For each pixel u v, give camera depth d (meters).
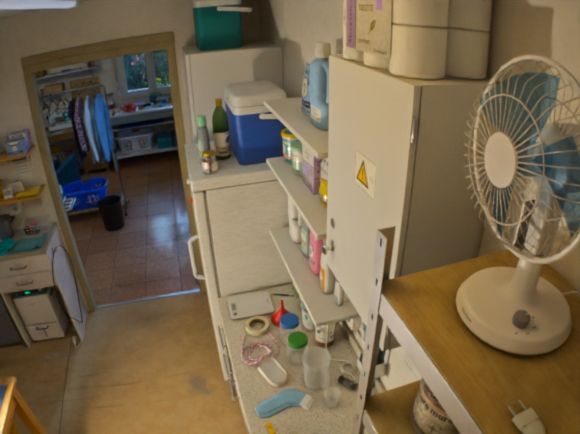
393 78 0.741
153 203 5.113
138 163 6.351
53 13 2.229
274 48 2.227
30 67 2.333
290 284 2.274
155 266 3.935
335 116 1.055
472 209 0.854
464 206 0.842
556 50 0.595
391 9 0.701
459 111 0.727
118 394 2.598
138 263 3.979
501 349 0.522
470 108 0.731
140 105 5.786
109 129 4.688
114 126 5.978
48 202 2.815
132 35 2.473
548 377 0.476
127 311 3.361
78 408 2.460
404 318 0.601
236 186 1.939
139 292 3.586
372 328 0.708
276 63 2.272
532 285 0.542
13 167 2.607
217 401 2.589
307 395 1.617
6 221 2.613
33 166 2.654
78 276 3.159
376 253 0.649
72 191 4.843
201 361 2.898
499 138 0.446
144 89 6.171
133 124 5.972
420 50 0.694
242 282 2.209
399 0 0.674
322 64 1.297
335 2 1.451
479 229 0.890
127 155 6.068
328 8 1.526
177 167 6.135
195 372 2.806
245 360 1.792
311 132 1.344
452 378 0.496
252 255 2.145
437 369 0.514
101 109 4.375
